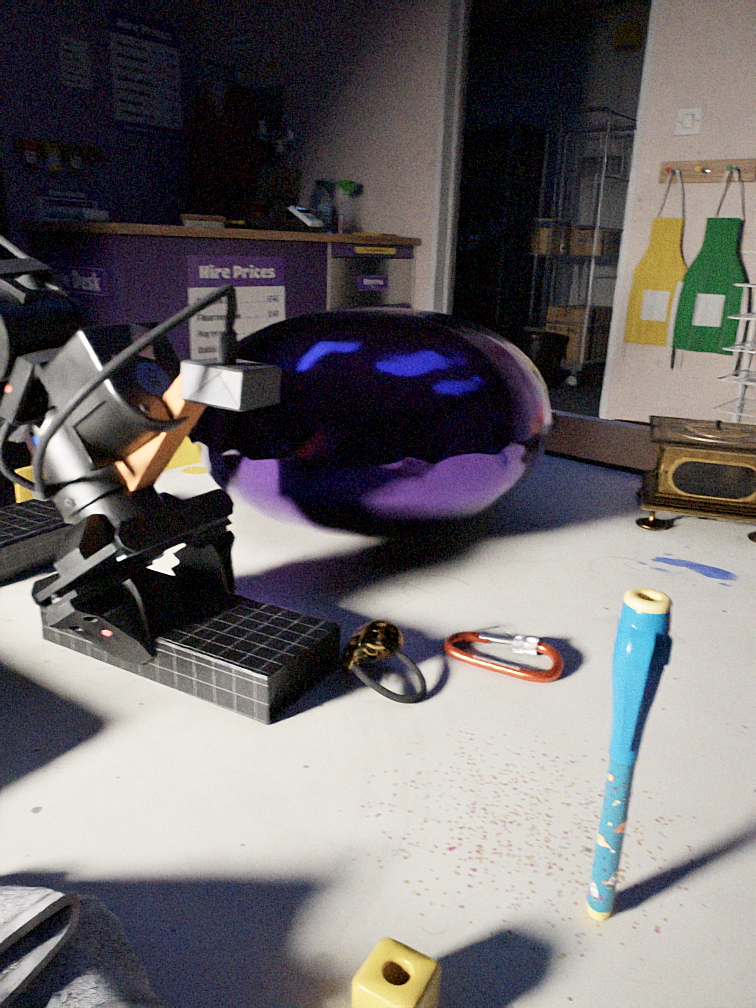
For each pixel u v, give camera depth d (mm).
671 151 2688
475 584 634
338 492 600
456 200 3420
